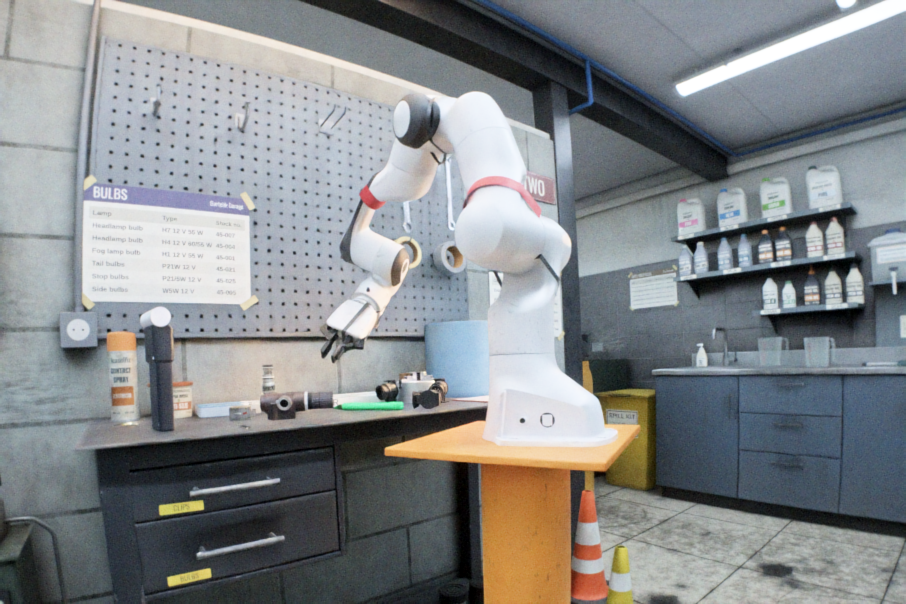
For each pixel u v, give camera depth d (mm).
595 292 4300
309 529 931
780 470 2550
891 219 2462
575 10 1849
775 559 2061
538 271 793
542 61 2036
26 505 983
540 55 2029
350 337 1173
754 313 2960
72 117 1033
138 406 1061
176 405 1078
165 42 1156
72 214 1047
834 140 2645
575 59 2120
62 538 1028
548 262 790
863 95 2323
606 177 3840
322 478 949
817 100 2439
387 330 1583
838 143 2628
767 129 2865
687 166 3091
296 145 1375
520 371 755
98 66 1047
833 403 2316
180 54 1167
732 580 1917
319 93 1415
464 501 1727
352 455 1505
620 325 4107
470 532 1709
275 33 1922
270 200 1331
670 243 3694
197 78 1198
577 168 3648
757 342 3188
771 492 2591
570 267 2133
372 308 1220
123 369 1026
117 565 722
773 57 1925
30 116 975
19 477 977
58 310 1034
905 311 2415
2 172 947
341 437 977
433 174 1055
